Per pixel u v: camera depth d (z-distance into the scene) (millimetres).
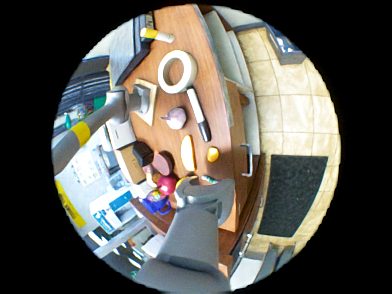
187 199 163
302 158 711
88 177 2041
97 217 1667
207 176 332
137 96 322
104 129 402
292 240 944
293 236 925
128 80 402
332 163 488
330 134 460
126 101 290
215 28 395
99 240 2484
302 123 632
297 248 886
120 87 259
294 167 784
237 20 418
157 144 427
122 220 2292
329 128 455
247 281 902
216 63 199
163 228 460
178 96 285
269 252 1072
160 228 461
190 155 323
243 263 1370
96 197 2171
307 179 712
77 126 137
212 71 208
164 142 395
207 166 320
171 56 216
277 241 1136
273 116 779
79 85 468
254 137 869
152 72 303
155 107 356
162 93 314
